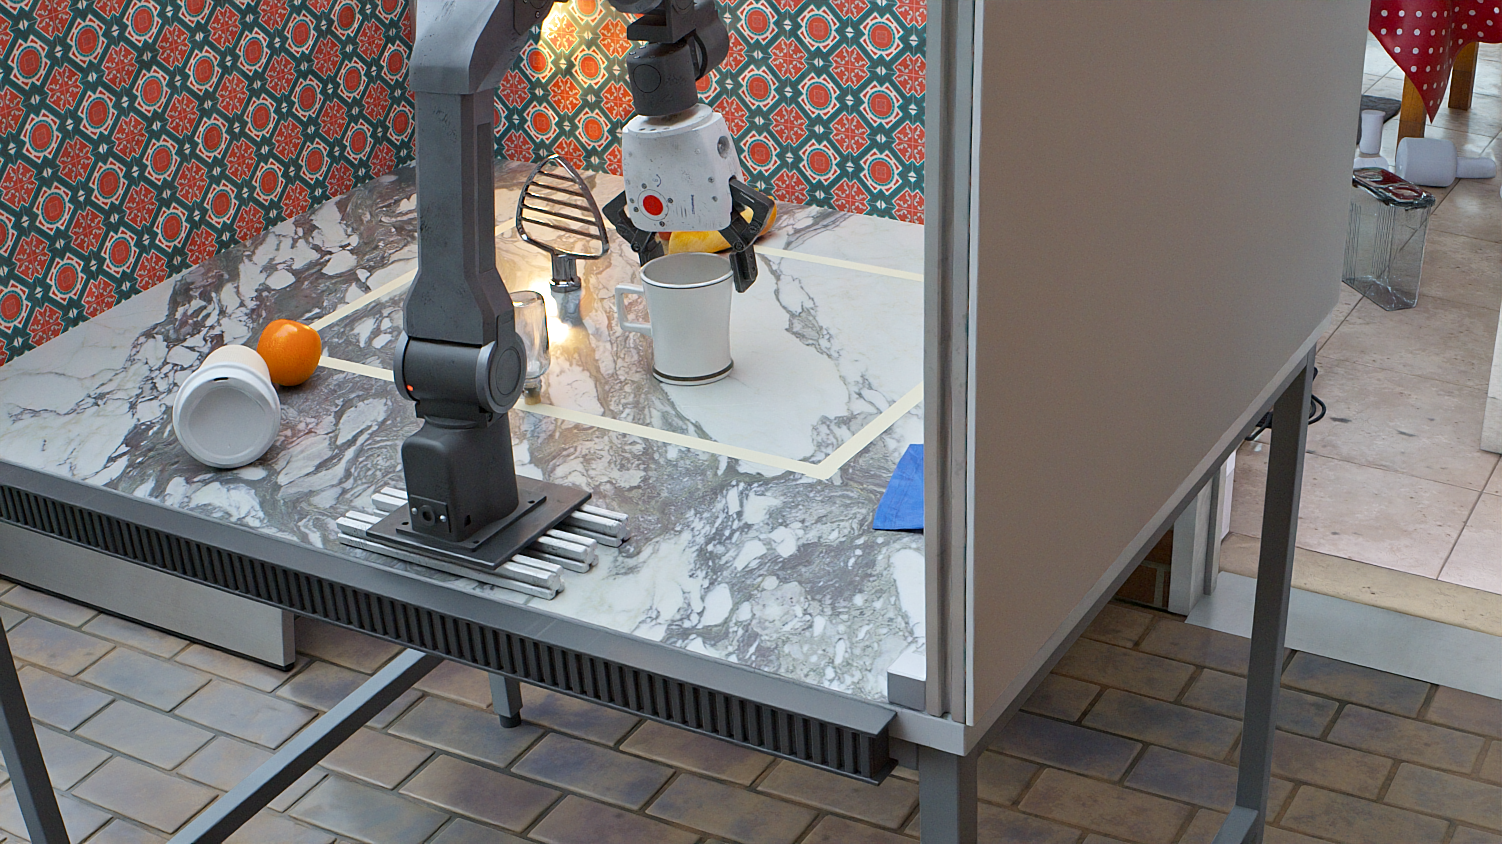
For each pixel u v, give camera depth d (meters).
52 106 1.641
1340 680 2.928
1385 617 3.080
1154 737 2.768
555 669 1.354
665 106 1.567
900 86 1.987
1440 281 4.365
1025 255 1.159
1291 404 1.987
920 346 1.792
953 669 1.261
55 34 1.615
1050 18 1.096
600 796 2.558
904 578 1.435
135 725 2.601
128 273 1.807
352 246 1.951
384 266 1.905
